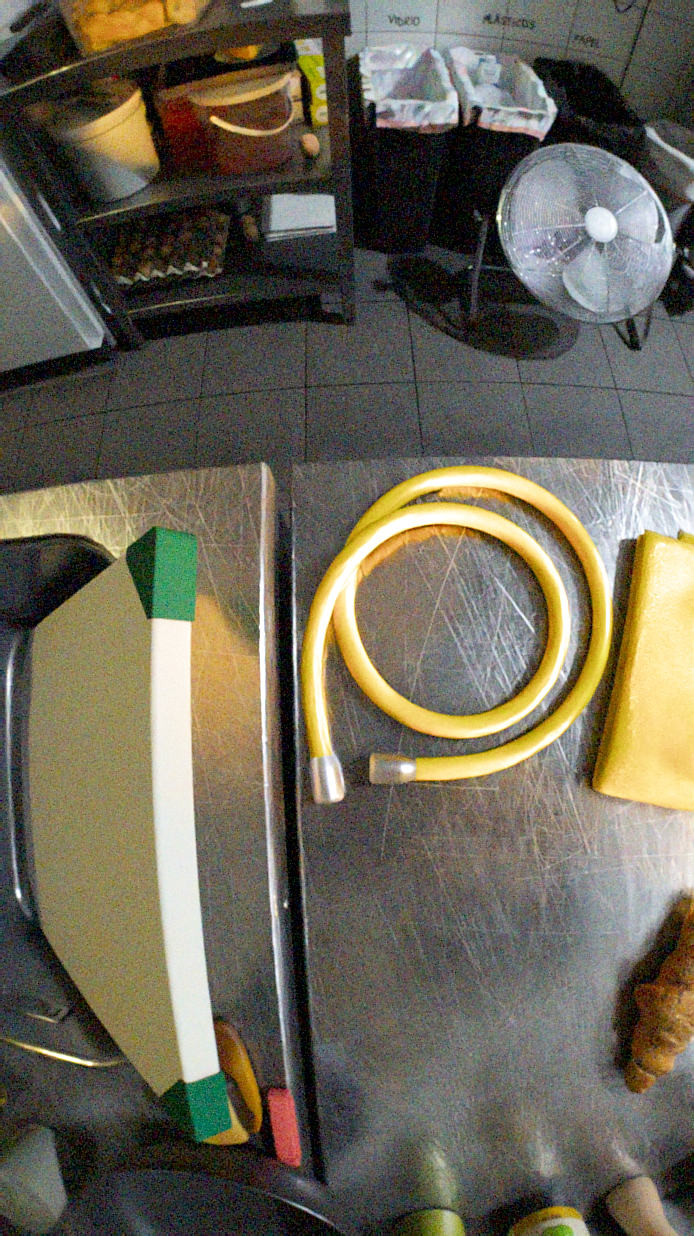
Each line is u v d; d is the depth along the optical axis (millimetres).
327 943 320
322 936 321
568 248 1012
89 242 978
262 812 296
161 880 202
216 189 895
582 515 373
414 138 1013
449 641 358
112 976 250
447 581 366
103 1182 202
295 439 1323
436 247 1452
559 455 1302
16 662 513
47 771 373
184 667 230
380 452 1310
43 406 1376
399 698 340
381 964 316
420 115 928
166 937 197
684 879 319
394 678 354
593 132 917
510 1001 307
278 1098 246
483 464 382
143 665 227
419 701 351
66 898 326
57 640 368
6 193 738
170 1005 192
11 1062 256
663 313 1401
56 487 340
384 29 927
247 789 299
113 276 1148
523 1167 272
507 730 346
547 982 309
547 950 314
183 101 859
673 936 311
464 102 931
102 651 275
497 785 339
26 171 770
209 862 290
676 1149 263
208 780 300
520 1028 302
